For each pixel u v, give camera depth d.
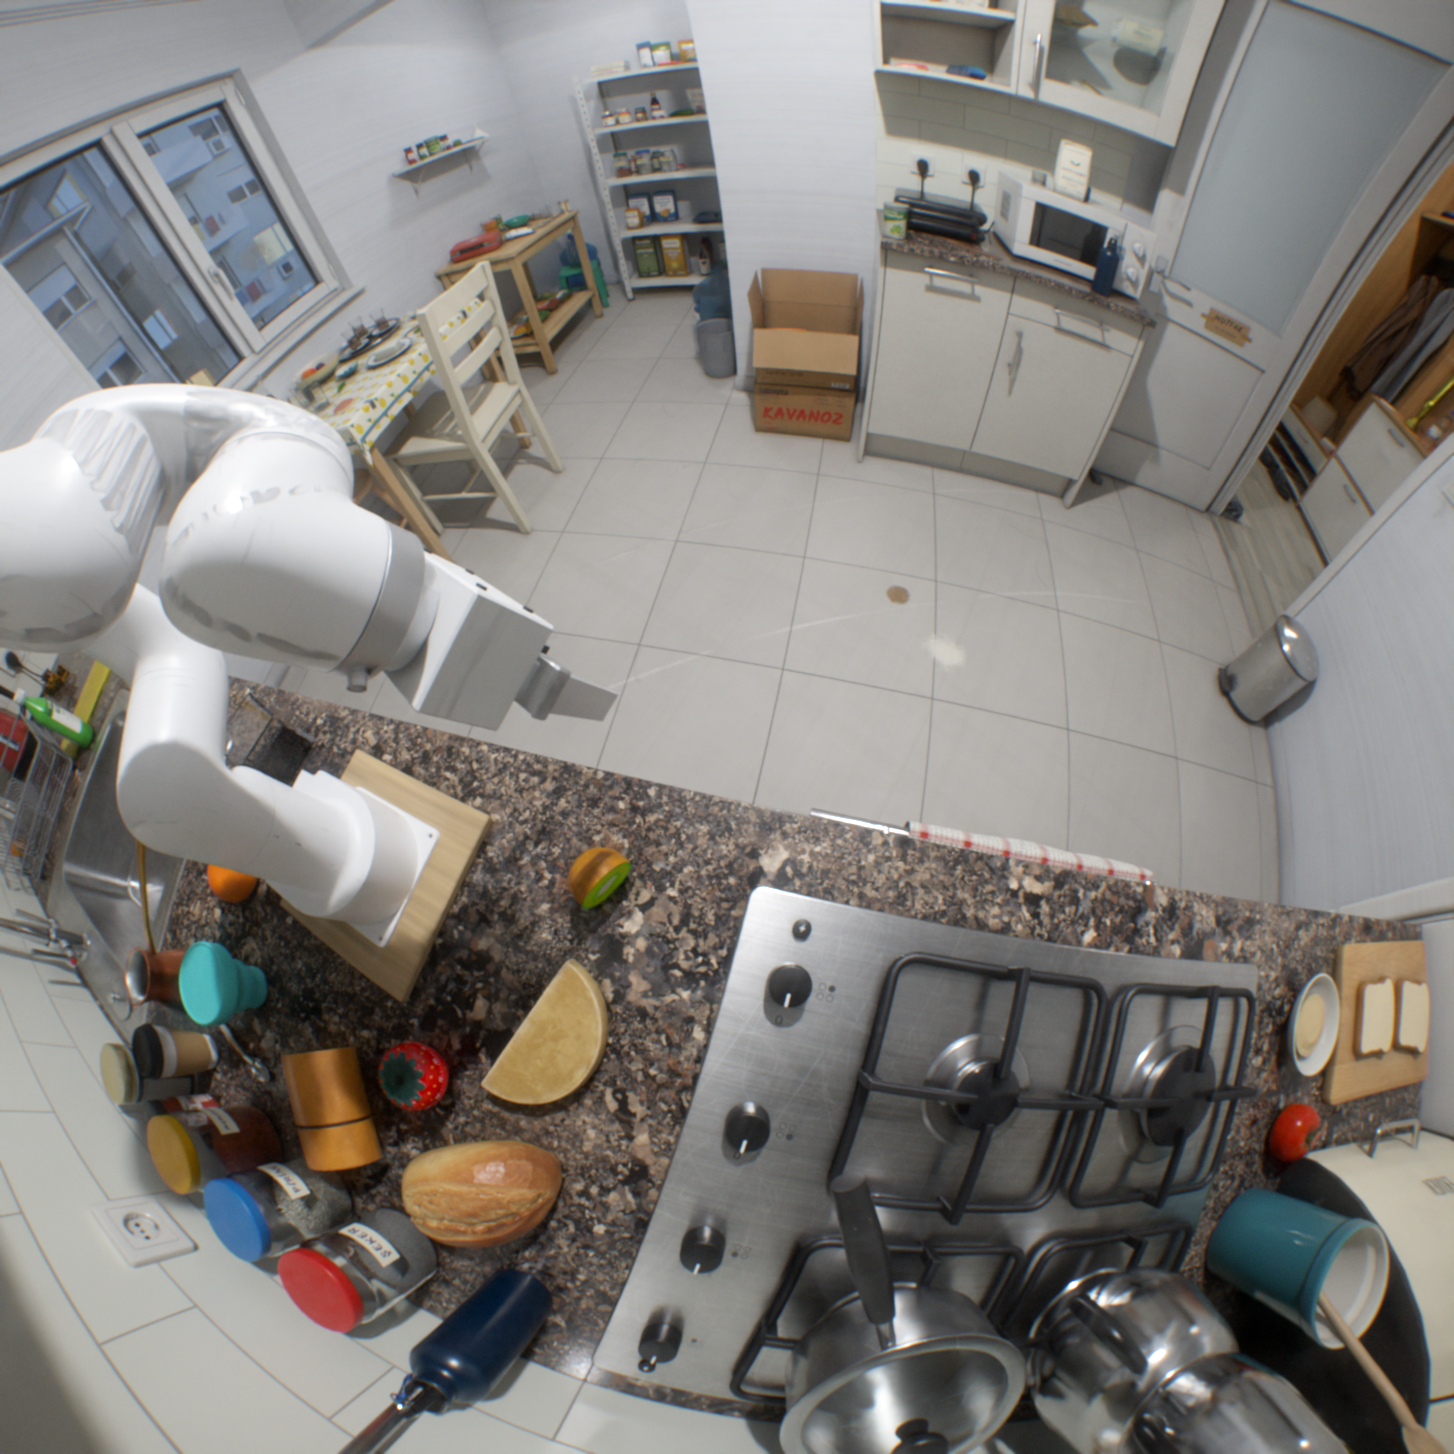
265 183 0.917
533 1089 0.369
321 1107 0.341
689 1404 0.228
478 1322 0.227
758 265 1.546
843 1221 0.200
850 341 1.477
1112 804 1.178
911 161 0.929
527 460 2.157
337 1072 0.368
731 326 2.045
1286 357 0.625
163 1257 0.173
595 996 0.395
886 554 1.633
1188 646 1.291
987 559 1.562
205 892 0.526
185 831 0.254
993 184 0.878
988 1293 0.231
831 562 1.653
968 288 1.044
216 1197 0.247
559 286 2.927
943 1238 0.272
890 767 1.355
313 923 0.473
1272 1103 0.204
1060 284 0.856
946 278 1.046
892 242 0.987
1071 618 1.422
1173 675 1.270
